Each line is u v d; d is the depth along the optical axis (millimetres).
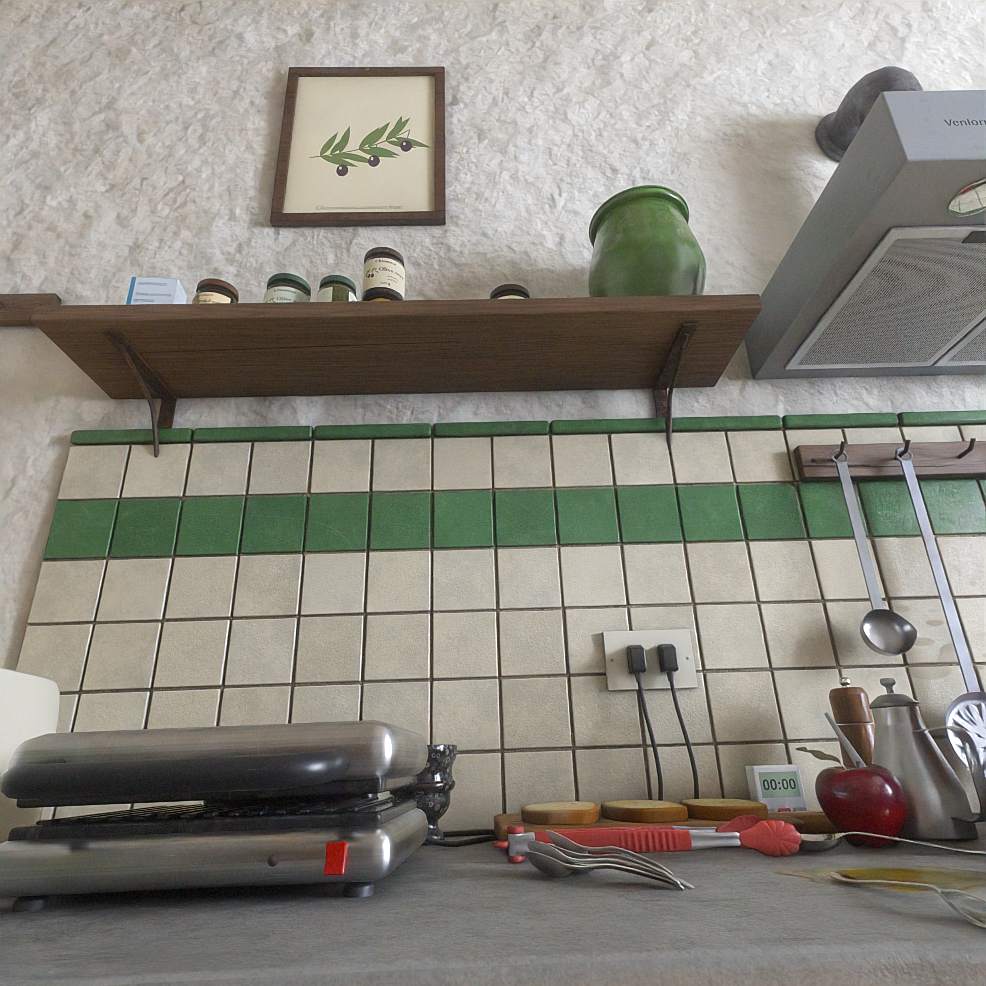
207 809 564
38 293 1200
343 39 1514
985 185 783
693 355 1070
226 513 1050
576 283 1255
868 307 983
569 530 1047
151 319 942
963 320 1022
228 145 1380
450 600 1001
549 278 1258
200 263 1259
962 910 352
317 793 492
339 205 1308
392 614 995
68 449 1103
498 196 1337
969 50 1527
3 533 1044
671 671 936
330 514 1051
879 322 1018
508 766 912
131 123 1400
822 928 347
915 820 679
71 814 881
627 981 306
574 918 385
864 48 1527
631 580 1017
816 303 980
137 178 1340
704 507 1065
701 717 940
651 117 1431
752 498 1073
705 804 734
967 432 1126
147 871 465
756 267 1275
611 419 1120
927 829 671
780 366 1135
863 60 1511
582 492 1073
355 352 1031
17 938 393
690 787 904
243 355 1029
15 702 657
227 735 501
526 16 1556
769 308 1099
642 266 1025
